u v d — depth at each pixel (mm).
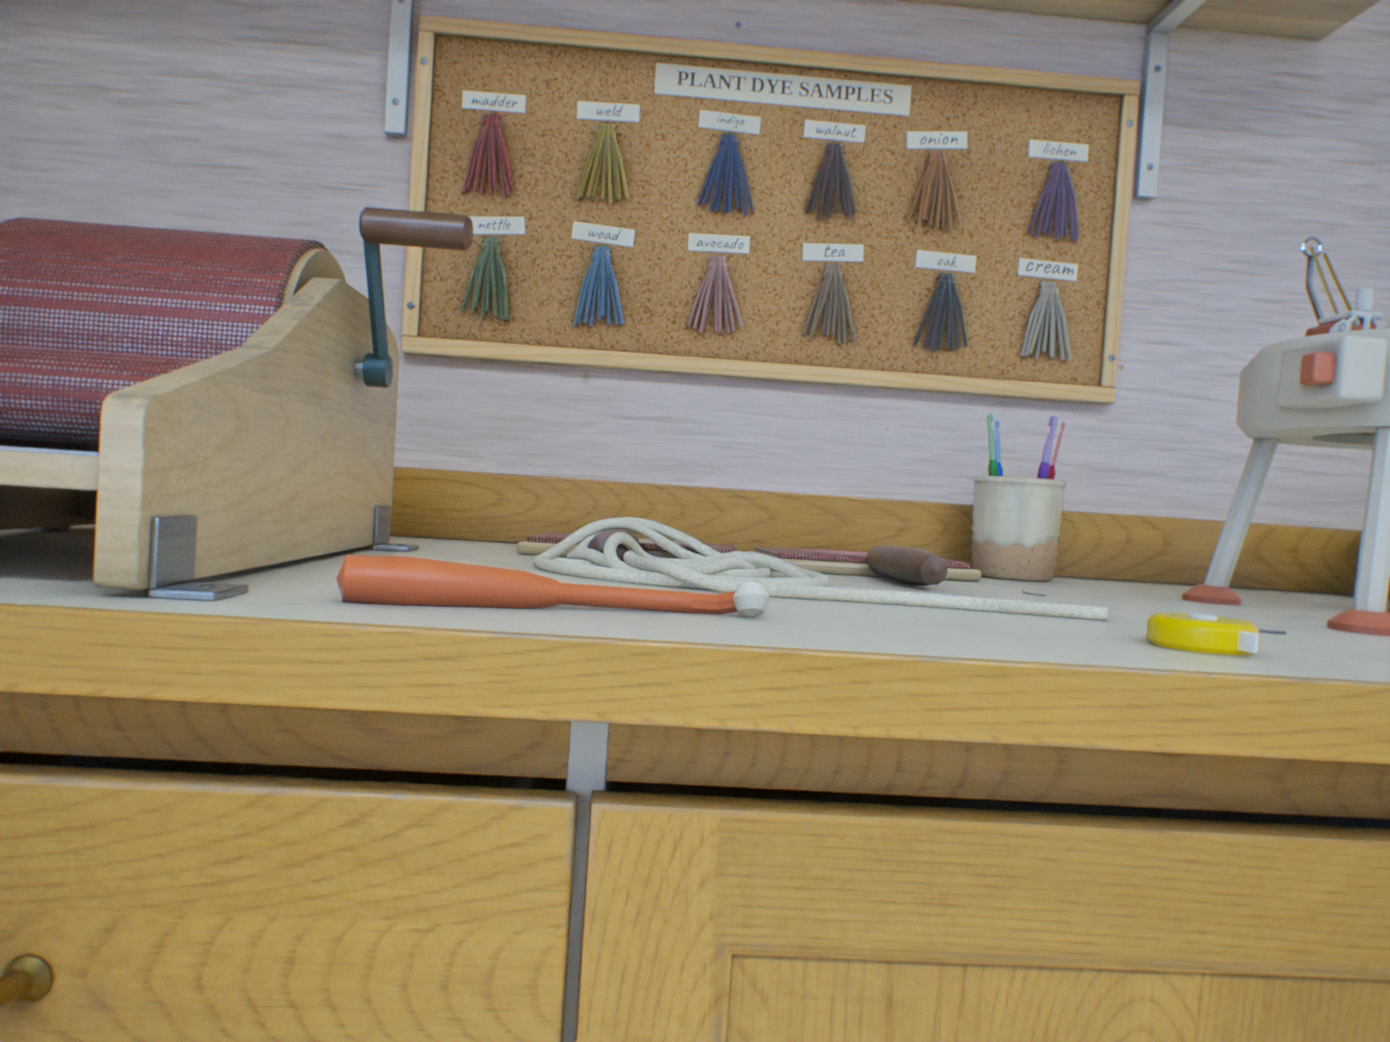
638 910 451
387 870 445
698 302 1029
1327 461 1091
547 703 406
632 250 1030
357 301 726
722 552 862
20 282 642
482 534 1026
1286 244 1080
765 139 1033
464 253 1021
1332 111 1078
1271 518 1090
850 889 456
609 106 1023
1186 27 1062
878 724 414
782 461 1059
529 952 449
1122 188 1049
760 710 411
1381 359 644
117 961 440
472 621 433
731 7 1039
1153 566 1066
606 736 469
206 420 489
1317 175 1080
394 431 857
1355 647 560
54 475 432
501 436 1042
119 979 440
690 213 1032
